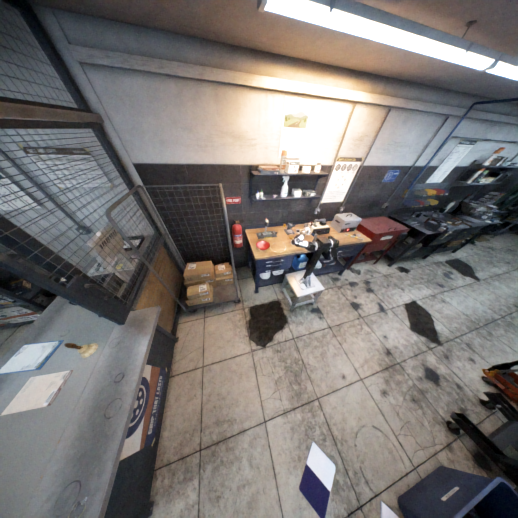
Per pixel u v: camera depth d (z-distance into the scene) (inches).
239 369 61.40
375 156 73.43
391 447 47.79
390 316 83.31
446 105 65.00
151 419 44.40
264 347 68.27
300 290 72.28
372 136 65.98
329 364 64.33
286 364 63.55
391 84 54.30
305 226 56.33
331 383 59.42
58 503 20.38
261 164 61.90
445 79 51.25
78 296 27.76
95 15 31.28
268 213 80.30
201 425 49.35
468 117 71.89
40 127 25.95
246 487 41.16
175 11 28.77
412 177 89.88
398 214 111.41
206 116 47.28
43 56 30.31
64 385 29.44
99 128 39.74
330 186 78.55
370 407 54.67
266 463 44.31
